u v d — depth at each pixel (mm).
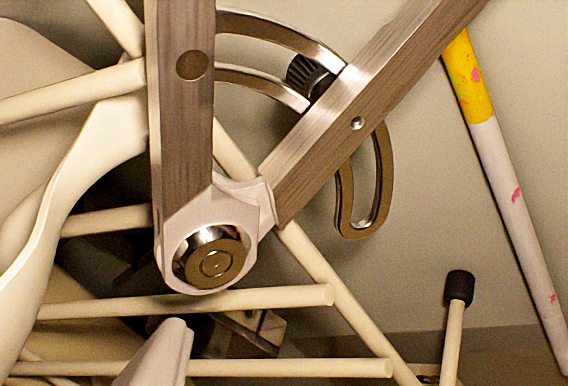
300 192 156
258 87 146
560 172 229
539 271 256
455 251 276
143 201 304
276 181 152
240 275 164
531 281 261
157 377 66
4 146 222
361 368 217
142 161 281
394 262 292
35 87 227
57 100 151
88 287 382
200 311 211
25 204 158
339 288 196
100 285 376
